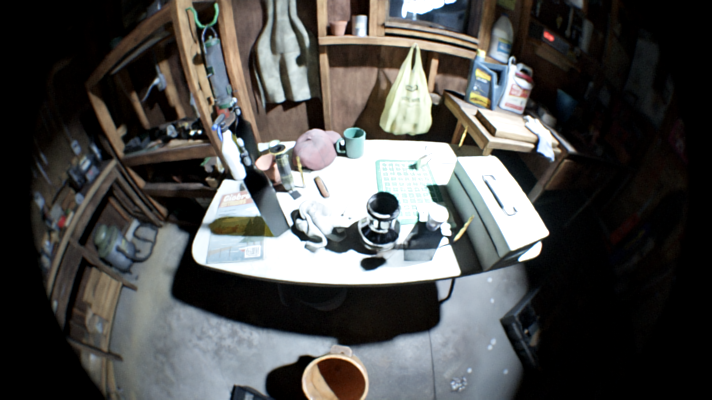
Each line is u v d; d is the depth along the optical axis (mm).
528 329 670
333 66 1005
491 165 553
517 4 595
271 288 1053
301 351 799
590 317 593
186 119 980
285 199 621
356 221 569
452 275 450
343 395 506
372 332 900
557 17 496
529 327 679
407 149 825
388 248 492
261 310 943
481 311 927
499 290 1007
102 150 763
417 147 838
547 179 756
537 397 361
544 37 563
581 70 660
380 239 465
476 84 786
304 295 731
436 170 734
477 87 791
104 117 487
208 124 657
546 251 1154
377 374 720
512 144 631
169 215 1245
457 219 572
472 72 767
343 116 1246
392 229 473
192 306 854
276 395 581
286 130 1303
